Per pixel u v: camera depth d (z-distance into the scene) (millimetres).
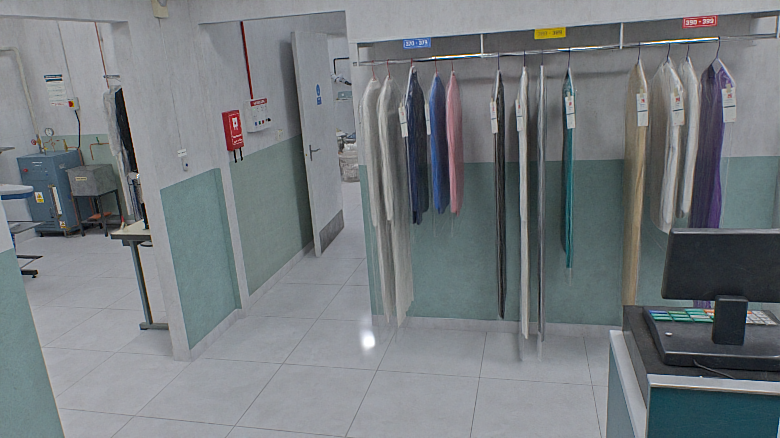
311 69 5198
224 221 3986
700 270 1400
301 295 4531
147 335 4037
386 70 3419
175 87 3468
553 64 3189
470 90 3336
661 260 3354
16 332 2396
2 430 2332
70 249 6165
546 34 2836
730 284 1402
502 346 3548
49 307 4652
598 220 3375
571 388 3070
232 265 4074
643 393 1451
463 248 3625
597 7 3056
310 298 4462
